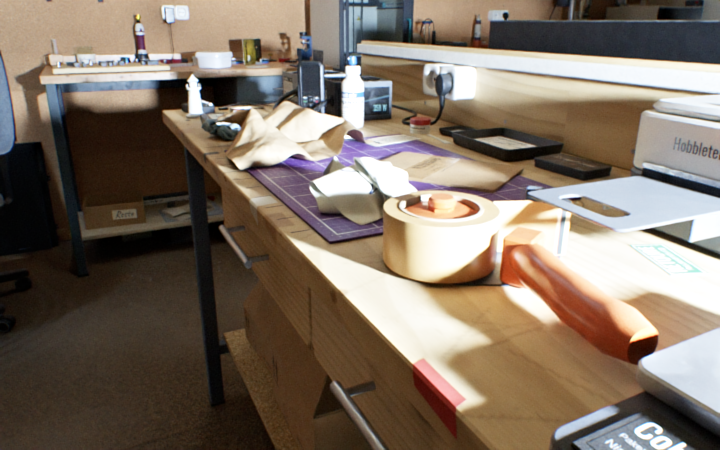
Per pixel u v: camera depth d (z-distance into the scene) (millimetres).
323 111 1291
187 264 2661
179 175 3133
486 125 1169
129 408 1669
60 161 2354
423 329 420
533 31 1282
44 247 2813
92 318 2173
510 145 1015
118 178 2993
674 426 276
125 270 2593
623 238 599
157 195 3037
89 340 2023
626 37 1068
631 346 345
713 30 921
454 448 340
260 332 1500
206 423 1609
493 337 410
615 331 351
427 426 420
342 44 2749
